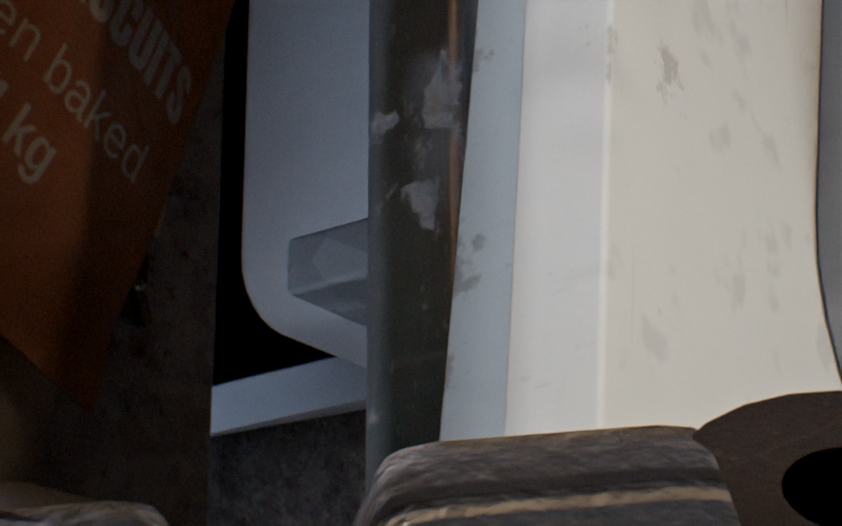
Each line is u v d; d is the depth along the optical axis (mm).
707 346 336
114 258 1001
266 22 644
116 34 1004
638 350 313
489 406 353
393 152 488
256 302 616
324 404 1701
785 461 86
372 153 492
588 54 331
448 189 476
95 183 986
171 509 1238
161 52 1037
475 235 375
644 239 324
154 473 1232
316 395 1705
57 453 1165
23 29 949
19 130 946
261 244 614
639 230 323
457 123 482
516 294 317
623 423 304
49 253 966
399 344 469
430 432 456
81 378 1002
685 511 82
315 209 605
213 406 1757
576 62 332
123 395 1223
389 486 84
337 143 608
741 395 343
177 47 1052
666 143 340
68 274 977
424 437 456
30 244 959
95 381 1011
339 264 507
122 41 1008
